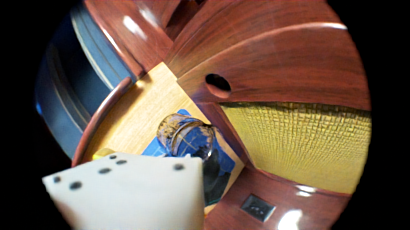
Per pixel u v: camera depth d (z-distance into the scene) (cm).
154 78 16.2
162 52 16.1
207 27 6.7
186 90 15.8
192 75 11.5
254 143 16.4
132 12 9.5
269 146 13.5
